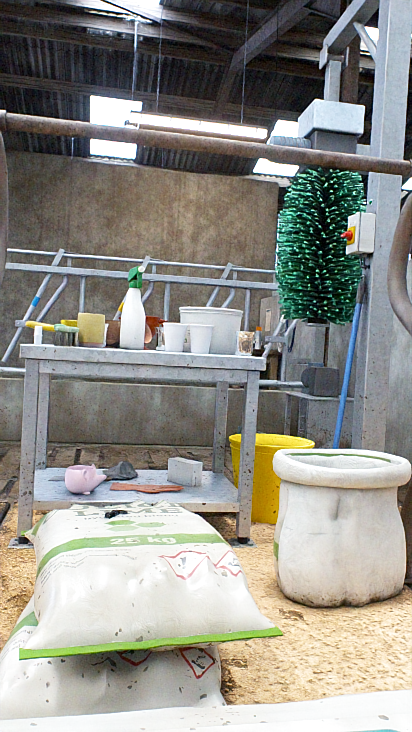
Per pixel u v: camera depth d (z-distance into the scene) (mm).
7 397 4910
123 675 986
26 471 1807
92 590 978
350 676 1181
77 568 1019
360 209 2946
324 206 3037
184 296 7636
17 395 4924
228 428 5242
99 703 935
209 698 965
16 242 7258
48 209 7309
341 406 2437
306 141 3018
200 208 7631
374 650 1290
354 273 2932
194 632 978
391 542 1542
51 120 1560
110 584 991
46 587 997
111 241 7453
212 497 1978
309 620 1426
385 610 1496
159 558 1050
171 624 969
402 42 2383
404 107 2394
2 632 1278
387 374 2423
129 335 1910
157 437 5137
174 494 1989
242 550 1884
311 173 3014
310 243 2968
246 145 1650
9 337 7284
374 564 1513
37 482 2046
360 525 1499
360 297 2429
